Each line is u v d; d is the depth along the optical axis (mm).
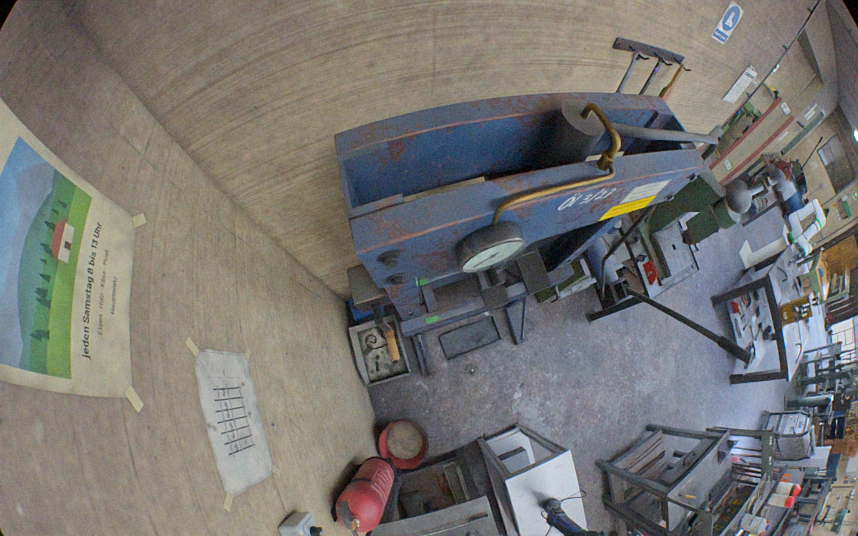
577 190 362
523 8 441
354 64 497
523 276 1121
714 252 2145
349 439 1166
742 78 582
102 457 144
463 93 664
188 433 337
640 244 1386
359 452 1227
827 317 1692
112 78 205
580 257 1103
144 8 158
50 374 101
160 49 249
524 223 414
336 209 976
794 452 848
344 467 982
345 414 1241
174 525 206
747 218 2311
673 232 1315
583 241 895
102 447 151
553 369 1877
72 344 151
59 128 112
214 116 453
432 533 883
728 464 847
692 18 386
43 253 112
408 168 458
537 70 628
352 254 1351
